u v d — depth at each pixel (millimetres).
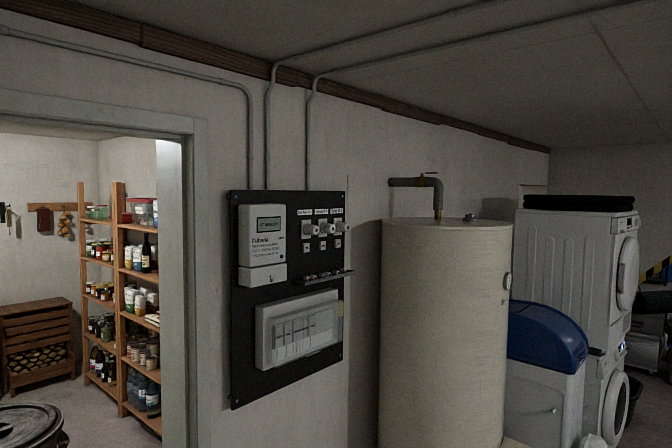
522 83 1841
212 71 1427
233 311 1498
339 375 2049
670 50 1392
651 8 1079
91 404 3525
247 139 1553
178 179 1430
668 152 3883
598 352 2584
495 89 1955
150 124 1273
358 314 2135
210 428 1501
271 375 1653
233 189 1520
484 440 1875
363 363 2194
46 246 4122
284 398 1778
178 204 1438
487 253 1798
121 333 3275
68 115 1108
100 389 3788
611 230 2499
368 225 2153
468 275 1785
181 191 1421
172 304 1528
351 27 1233
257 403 1668
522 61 1531
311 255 1783
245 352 1549
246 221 1452
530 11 1107
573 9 1091
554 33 1258
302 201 1723
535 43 1344
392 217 2316
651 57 1466
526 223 2847
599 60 1507
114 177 4167
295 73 1673
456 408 1830
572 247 2648
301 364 1777
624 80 1769
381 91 2026
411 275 1859
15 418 1961
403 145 2355
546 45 1361
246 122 1545
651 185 3978
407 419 1911
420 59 1524
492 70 1650
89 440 3025
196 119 1386
